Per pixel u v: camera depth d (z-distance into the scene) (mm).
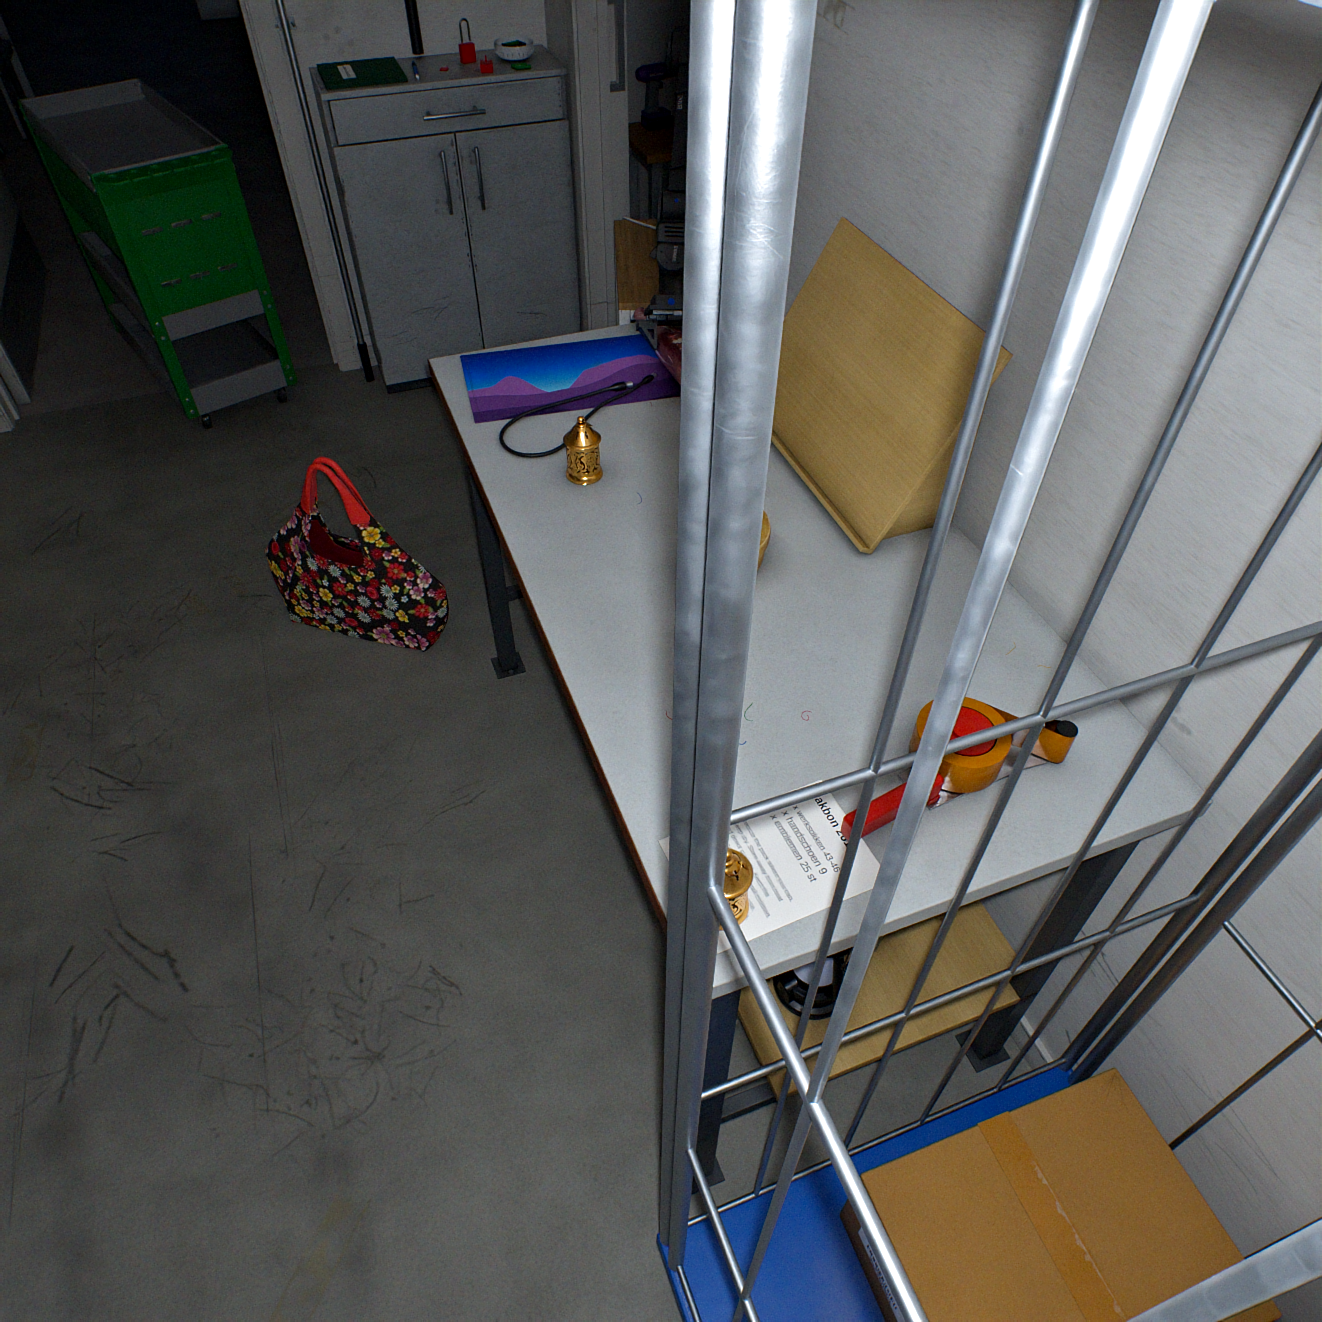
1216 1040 1255
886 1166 1254
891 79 1372
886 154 1428
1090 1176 1248
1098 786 1136
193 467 2892
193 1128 1621
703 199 323
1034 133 1146
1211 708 1119
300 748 2172
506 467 1557
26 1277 1473
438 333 3042
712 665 444
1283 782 987
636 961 1832
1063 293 1168
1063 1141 1277
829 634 1304
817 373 1537
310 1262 1490
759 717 1203
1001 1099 1506
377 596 2280
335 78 2537
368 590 2275
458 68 2643
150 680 2307
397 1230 1521
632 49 3477
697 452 395
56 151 2670
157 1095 1657
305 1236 1514
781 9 256
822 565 1400
